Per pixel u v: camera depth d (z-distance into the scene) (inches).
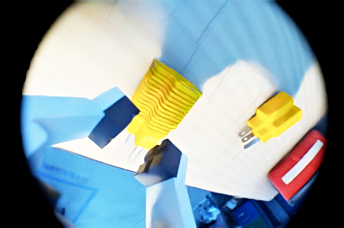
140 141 3.43
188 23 3.30
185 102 2.94
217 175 7.57
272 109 5.20
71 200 51.19
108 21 2.77
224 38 3.78
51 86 3.00
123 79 3.52
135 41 3.16
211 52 3.88
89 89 3.36
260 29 3.94
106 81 3.41
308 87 6.39
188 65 3.87
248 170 8.63
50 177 42.37
